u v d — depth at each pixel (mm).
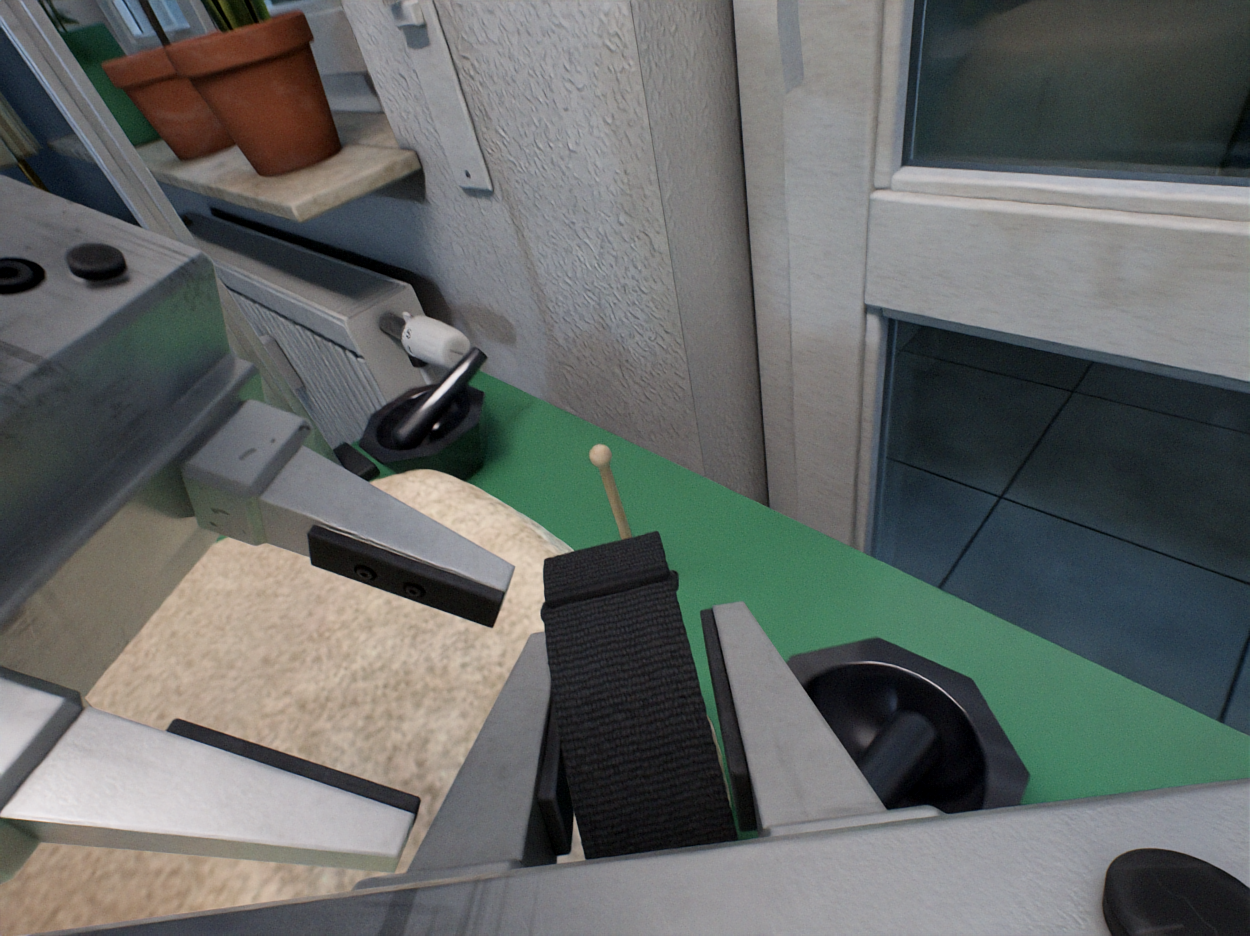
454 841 66
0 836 67
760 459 762
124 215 1887
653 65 446
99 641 100
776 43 388
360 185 665
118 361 83
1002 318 455
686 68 468
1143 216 371
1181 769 283
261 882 209
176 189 1502
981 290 454
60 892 219
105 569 87
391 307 815
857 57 419
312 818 73
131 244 89
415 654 263
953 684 279
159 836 70
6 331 75
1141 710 304
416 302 837
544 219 613
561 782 75
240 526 100
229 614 302
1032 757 298
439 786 220
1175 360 399
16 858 71
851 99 437
